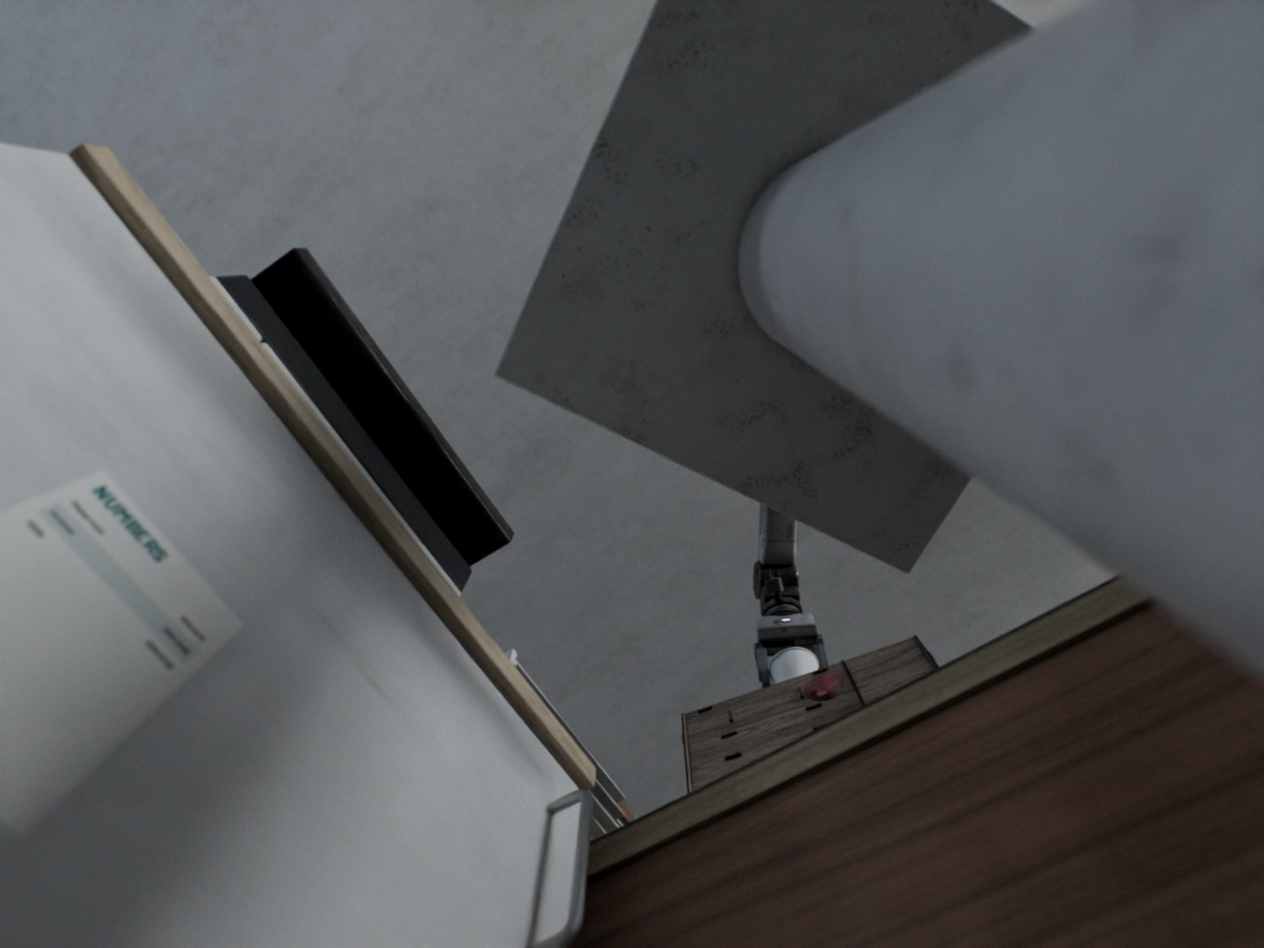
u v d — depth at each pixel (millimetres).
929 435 207
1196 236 85
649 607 4270
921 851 469
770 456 544
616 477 3994
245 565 406
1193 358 85
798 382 525
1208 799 398
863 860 487
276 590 419
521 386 523
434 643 543
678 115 464
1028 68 146
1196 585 101
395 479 796
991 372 140
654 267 496
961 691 560
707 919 517
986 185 141
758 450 542
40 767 258
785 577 1236
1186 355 86
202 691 337
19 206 392
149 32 3230
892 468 549
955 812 480
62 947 237
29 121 3343
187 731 319
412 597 550
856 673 896
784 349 517
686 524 4095
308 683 403
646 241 490
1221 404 82
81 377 369
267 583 415
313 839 350
